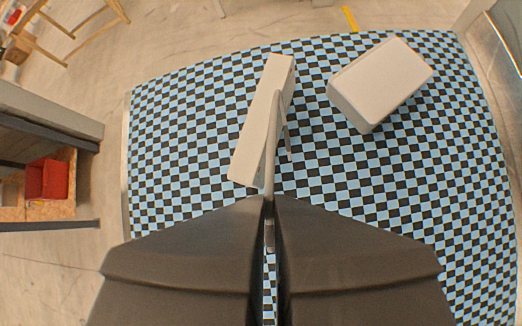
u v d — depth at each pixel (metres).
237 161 0.207
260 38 1.305
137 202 0.304
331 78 0.231
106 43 1.690
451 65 0.235
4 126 0.722
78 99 1.645
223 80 0.302
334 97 0.245
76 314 1.336
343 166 0.253
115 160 1.408
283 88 0.210
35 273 1.527
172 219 0.288
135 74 1.496
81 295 1.342
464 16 0.227
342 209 0.246
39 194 1.217
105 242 1.338
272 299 0.247
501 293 0.176
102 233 1.354
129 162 0.317
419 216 0.225
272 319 0.243
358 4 1.206
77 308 1.340
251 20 1.346
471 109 0.222
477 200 0.207
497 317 0.171
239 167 0.206
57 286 1.422
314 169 0.259
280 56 0.214
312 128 0.267
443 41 0.242
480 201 0.206
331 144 0.259
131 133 0.325
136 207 0.303
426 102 0.239
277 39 1.279
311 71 0.277
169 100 0.317
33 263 1.549
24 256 1.607
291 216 0.057
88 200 1.426
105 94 1.548
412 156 0.236
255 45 1.303
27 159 1.404
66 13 2.204
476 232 0.202
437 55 0.242
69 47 1.908
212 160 0.287
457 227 0.210
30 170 1.152
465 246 0.204
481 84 0.222
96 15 1.884
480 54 0.217
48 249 1.498
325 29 1.224
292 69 0.218
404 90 0.209
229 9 1.406
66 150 1.304
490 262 0.190
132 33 1.611
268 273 0.253
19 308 1.578
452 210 0.215
